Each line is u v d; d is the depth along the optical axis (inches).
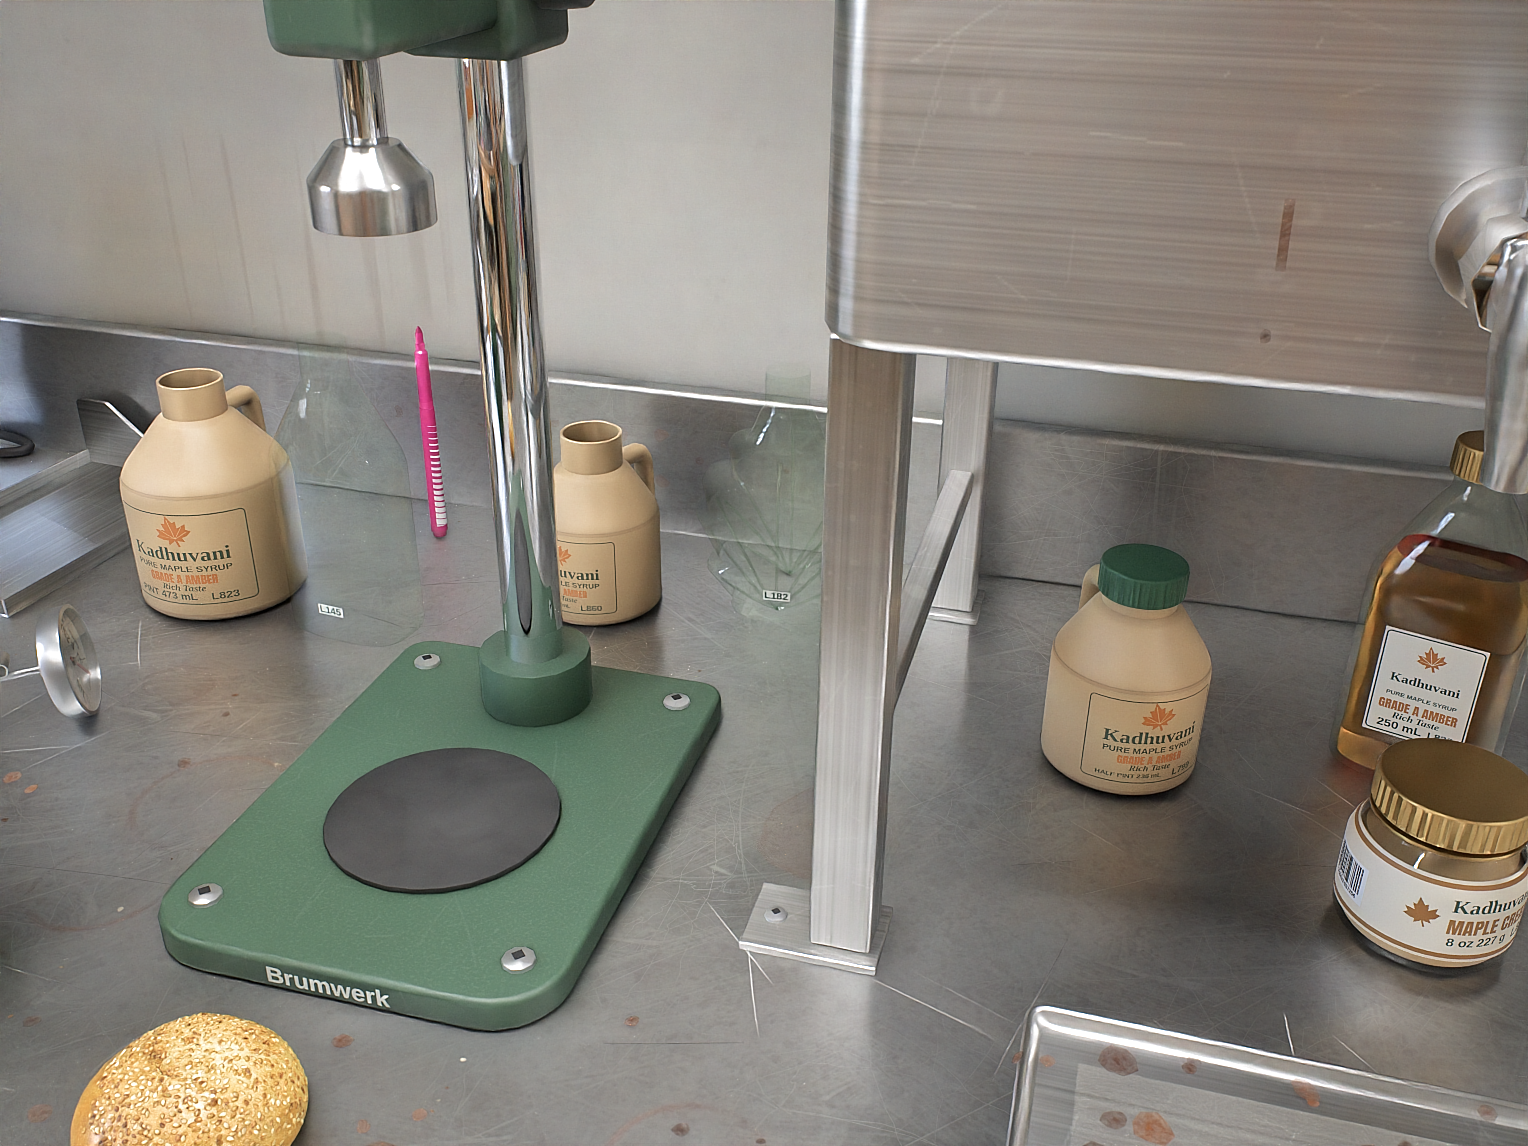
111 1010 21.95
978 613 33.12
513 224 23.84
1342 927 23.96
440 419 37.31
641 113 33.14
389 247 36.43
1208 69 15.62
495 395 25.24
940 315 17.63
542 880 23.77
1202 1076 20.53
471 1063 21.07
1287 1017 22.12
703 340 35.27
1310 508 32.22
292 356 37.65
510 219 23.78
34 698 29.68
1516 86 14.94
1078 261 16.90
